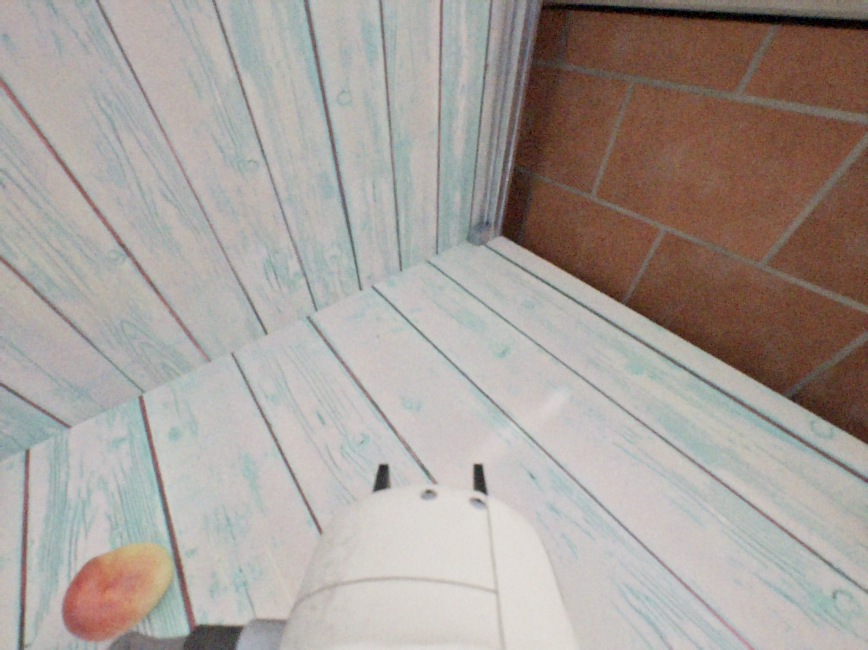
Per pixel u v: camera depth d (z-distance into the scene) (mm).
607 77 629
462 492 108
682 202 624
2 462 491
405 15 481
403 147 596
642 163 646
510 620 75
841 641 344
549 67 701
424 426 513
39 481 471
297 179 519
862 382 542
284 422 523
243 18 384
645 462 469
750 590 373
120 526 431
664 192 639
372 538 94
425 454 484
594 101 664
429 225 741
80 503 451
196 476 471
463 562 85
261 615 368
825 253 510
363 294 721
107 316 470
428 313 677
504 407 532
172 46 363
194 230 474
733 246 594
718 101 528
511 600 79
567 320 655
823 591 371
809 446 479
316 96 471
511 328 645
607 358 591
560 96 709
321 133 502
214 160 442
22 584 392
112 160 385
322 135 505
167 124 396
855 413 565
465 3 521
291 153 493
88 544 418
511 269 767
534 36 582
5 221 362
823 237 505
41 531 429
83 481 470
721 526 415
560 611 86
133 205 419
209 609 373
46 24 309
